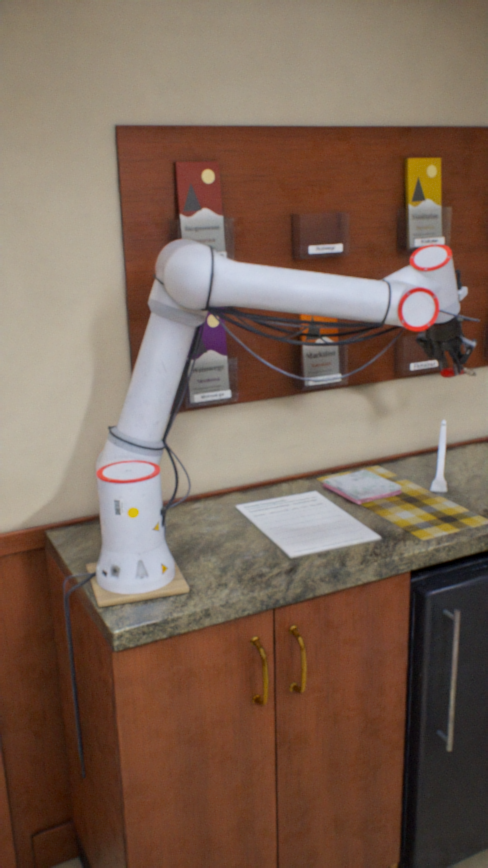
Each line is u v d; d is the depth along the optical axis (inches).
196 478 77.34
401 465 84.90
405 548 65.91
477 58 79.41
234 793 64.19
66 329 68.23
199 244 57.52
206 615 57.78
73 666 61.43
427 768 72.26
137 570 59.17
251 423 78.49
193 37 66.80
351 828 71.19
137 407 62.19
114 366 70.92
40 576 72.80
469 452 88.31
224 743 62.46
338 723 67.29
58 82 63.10
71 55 63.02
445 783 73.87
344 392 82.41
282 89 71.34
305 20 70.68
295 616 62.41
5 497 69.55
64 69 63.05
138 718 58.38
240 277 55.57
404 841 77.05
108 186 66.79
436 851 75.77
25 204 64.29
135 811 60.34
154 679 58.14
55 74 62.86
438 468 80.84
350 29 72.75
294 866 69.24
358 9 72.61
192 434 75.97
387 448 86.70
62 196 65.38
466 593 68.83
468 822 76.80
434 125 79.16
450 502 74.86
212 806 63.52
